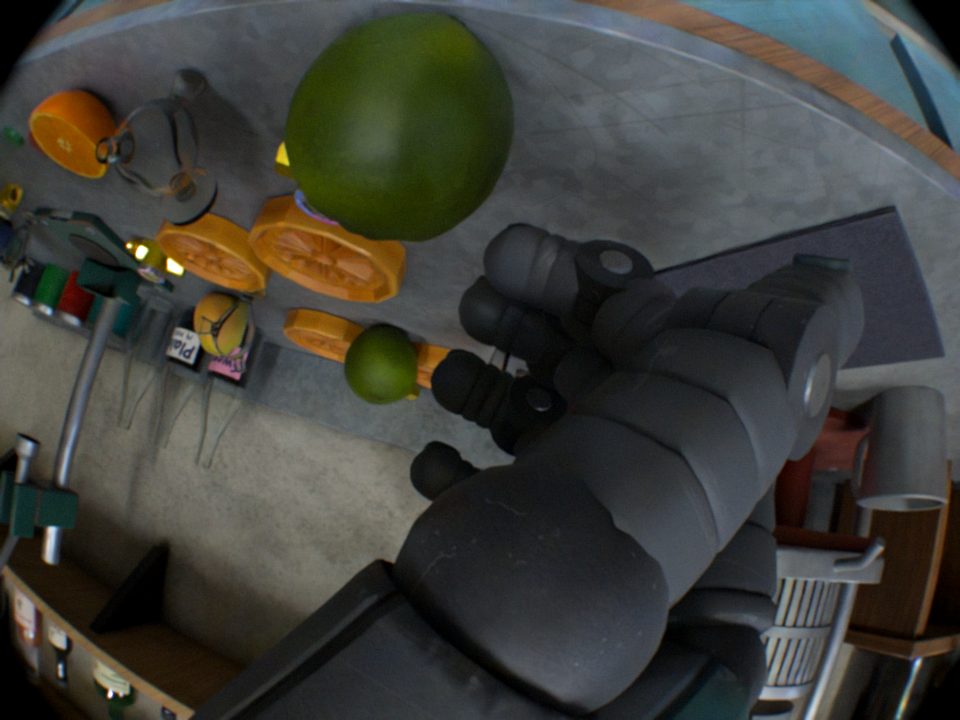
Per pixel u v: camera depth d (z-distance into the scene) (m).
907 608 0.375
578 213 0.233
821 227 0.177
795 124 0.135
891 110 0.131
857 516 0.430
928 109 0.179
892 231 0.155
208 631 0.603
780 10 0.177
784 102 0.129
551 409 0.112
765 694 0.327
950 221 0.132
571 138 0.184
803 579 0.337
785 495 0.449
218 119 0.213
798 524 0.432
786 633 0.344
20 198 0.328
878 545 0.286
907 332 0.216
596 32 0.131
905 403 0.277
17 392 0.696
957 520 0.484
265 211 0.281
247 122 0.213
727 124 0.149
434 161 0.124
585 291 0.084
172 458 0.677
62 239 0.434
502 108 0.133
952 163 0.127
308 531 0.655
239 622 0.611
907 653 0.333
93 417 0.689
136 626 0.530
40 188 0.327
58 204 0.361
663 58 0.132
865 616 0.451
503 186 0.228
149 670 0.431
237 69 0.174
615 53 0.137
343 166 0.121
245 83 0.184
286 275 0.352
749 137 0.151
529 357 0.106
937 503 0.262
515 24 0.136
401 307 0.424
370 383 0.442
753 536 0.051
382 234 0.145
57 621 0.407
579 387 0.099
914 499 0.293
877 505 0.316
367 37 0.114
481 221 0.264
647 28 0.130
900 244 0.159
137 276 0.487
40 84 0.173
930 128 0.181
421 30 0.115
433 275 0.346
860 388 0.314
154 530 0.643
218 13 0.140
